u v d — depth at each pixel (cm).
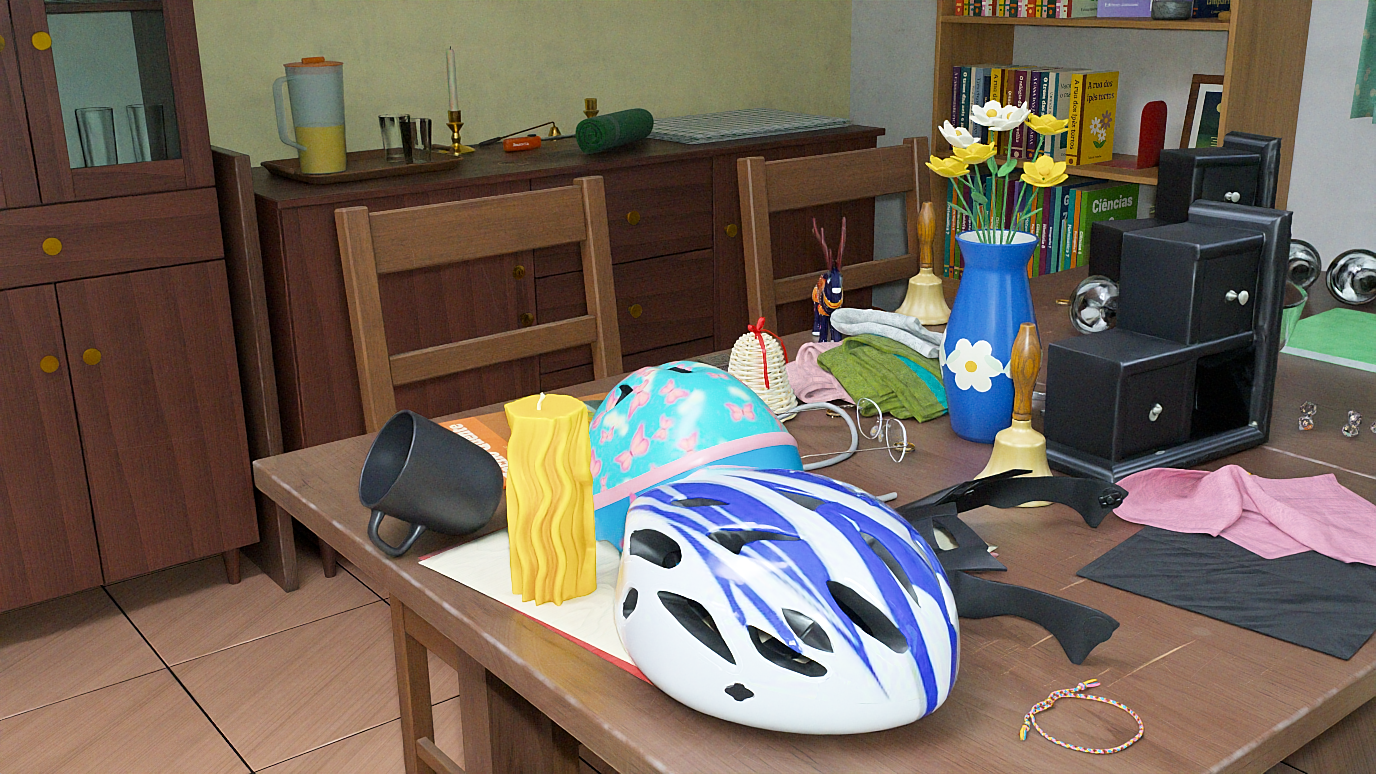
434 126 314.9
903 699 80.8
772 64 374.5
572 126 338.6
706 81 361.6
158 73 260.8
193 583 278.7
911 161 227.9
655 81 351.2
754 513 85.3
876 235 398.6
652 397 108.4
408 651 181.4
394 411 174.8
